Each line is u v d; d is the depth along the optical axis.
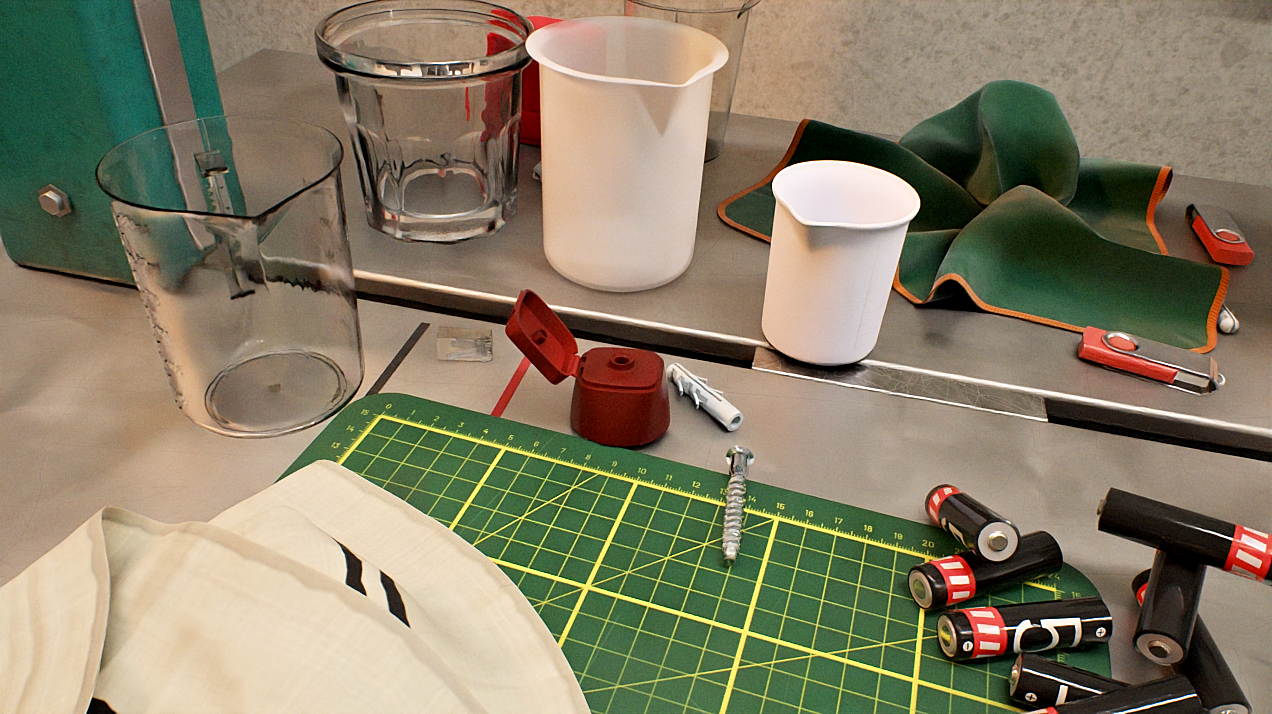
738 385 0.387
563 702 0.260
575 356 0.358
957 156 0.537
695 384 0.374
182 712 0.237
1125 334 0.414
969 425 0.374
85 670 0.239
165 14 0.383
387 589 0.255
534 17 0.577
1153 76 0.631
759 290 0.448
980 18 0.635
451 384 0.378
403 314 0.416
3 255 0.437
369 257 0.453
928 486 0.345
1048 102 0.537
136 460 0.334
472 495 0.324
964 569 0.290
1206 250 0.502
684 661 0.274
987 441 0.367
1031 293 0.449
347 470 0.321
